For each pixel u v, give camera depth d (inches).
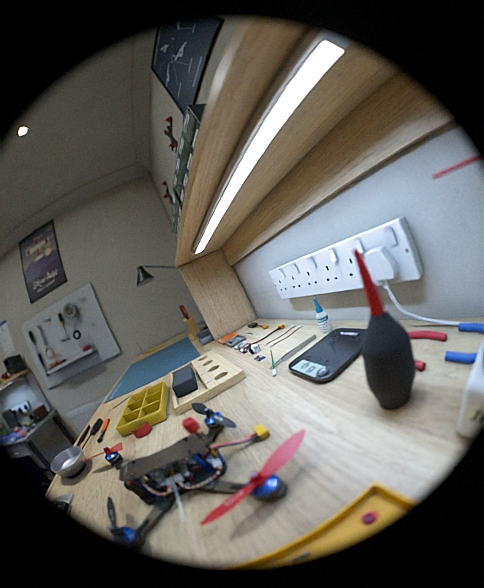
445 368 5.11
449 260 6.54
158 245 60.67
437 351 6.28
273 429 8.22
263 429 7.97
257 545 2.47
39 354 43.00
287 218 16.26
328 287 15.03
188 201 11.92
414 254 7.98
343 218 12.12
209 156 8.08
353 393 7.85
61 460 7.62
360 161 8.31
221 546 2.61
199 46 10.45
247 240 24.07
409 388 5.00
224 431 9.51
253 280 29.18
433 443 2.91
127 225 57.99
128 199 58.52
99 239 54.78
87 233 53.51
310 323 19.87
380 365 5.28
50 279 48.07
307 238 16.21
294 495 4.18
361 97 5.44
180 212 21.79
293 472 5.25
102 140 37.94
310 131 8.40
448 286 7.02
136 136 43.94
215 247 29.89
